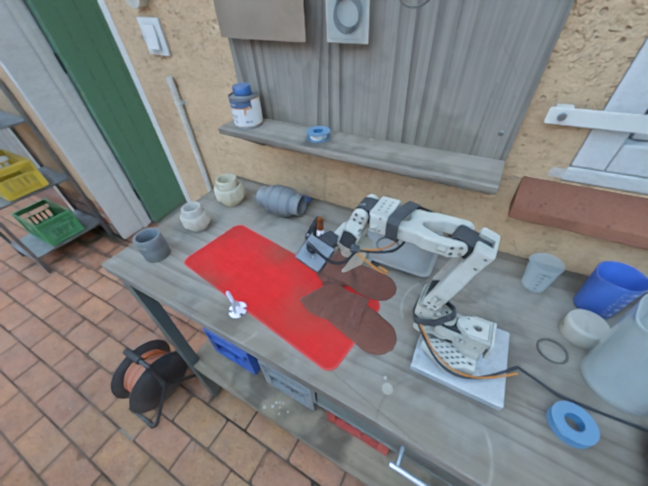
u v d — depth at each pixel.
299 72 0.670
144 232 0.731
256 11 0.599
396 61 0.561
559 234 0.627
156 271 0.712
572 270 0.661
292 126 0.747
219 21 0.653
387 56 0.563
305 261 0.421
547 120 0.502
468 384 0.476
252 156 0.944
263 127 0.750
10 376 1.424
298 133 0.713
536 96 0.508
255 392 1.024
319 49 0.617
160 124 1.081
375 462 0.867
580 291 0.580
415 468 0.854
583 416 0.440
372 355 0.535
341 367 0.521
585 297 0.566
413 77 0.563
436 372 0.492
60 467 1.151
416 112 0.599
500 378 0.481
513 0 0.440
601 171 0.530
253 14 0.606
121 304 1.702
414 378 0.503
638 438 0.433
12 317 1.672
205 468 1.123
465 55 0.505
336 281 0.645
